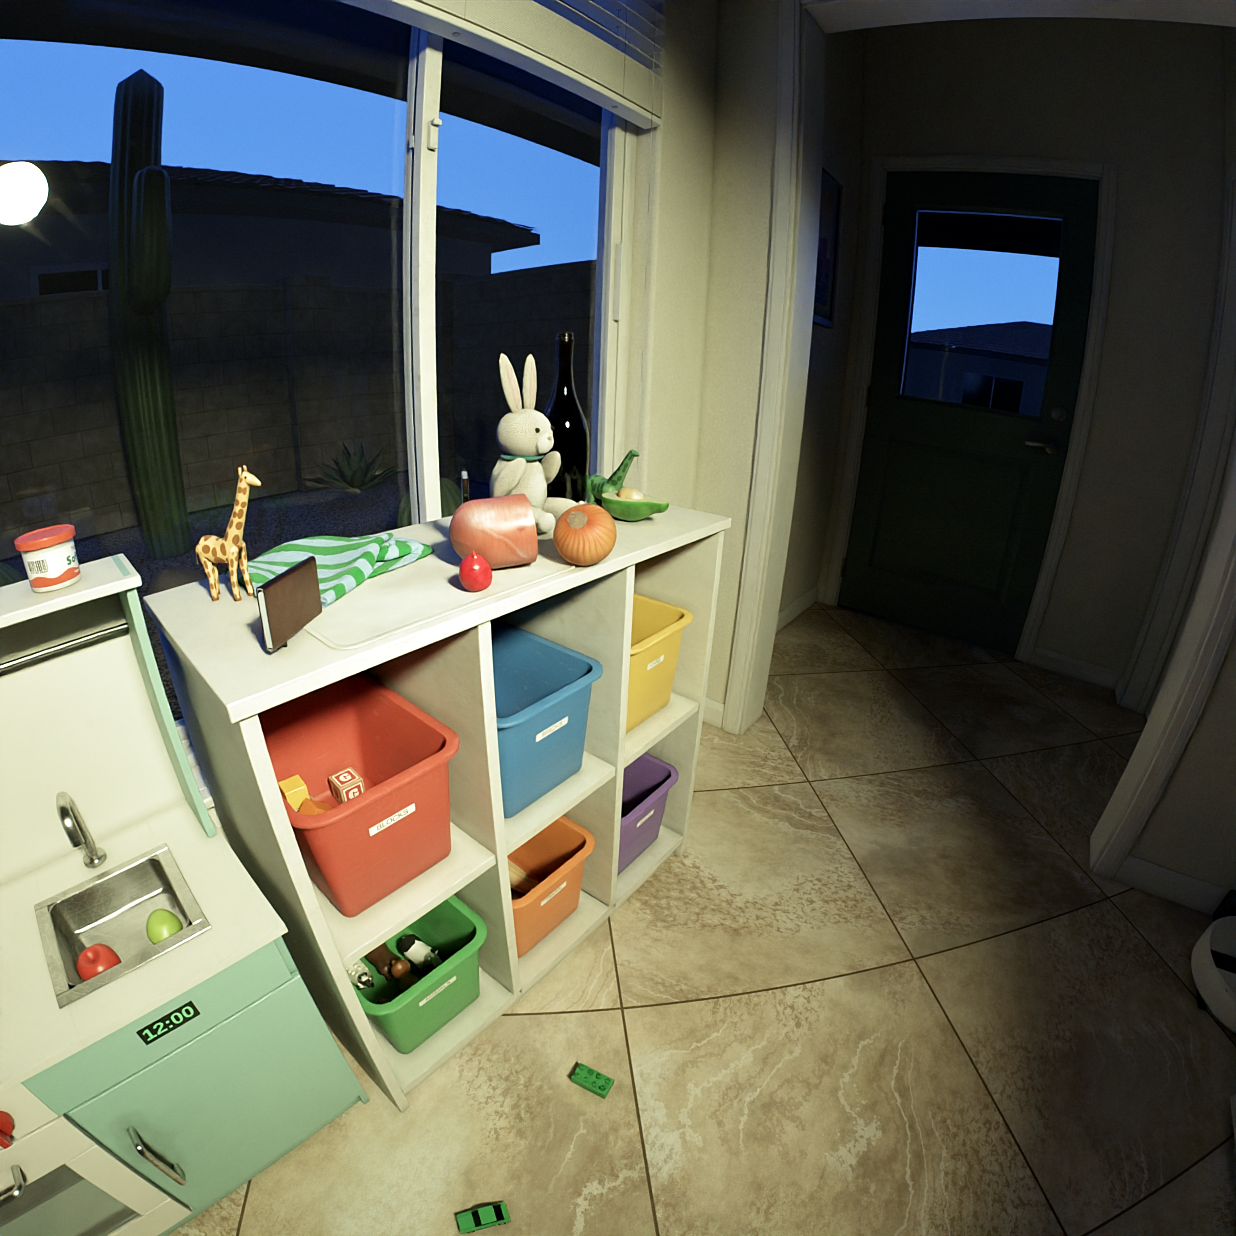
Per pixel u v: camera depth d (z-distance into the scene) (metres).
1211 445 1.499
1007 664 2.275
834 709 1.945
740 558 1.634
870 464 2.520
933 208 1.989
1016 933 1.057
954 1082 0.774
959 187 1.887
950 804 1.477
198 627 0.545
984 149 1.766
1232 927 0.857
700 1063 0.856
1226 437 1.448
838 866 1.289
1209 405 1.466
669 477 1.542
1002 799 1.482
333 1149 0.664
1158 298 1.565
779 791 1.551
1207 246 1.377
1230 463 1.434
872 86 1.920
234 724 0.454
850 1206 0.608
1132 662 1.890
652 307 1.299
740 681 1.730
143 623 0.537
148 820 0.658
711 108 1.239
